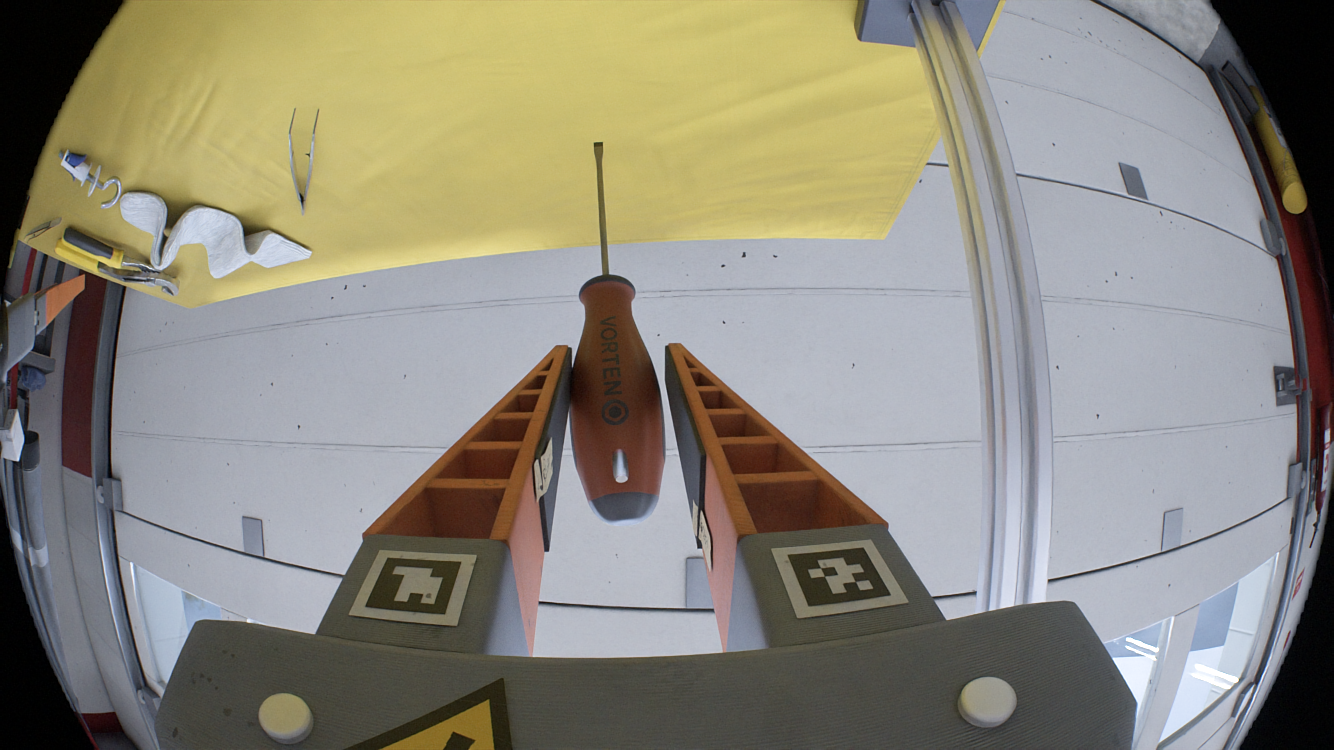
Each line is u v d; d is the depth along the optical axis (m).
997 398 0.164
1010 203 0.166
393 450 0.821
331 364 0.852
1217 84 0.683
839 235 0.495
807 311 0.775
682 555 0.759
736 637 0.079
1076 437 0.707
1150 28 0.734
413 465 0.816
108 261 0.330
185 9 0.121
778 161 0.369
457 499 0.093
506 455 0.108
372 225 0.444
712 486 0.101
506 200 0.424
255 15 0.160
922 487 0.732
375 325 0.849
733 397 0.136
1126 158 0.734
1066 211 0.743
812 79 0.272
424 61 0.242
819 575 0.070
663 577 0.759
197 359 0.905
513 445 0.109
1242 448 0.639
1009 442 0.159
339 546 0.818
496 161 0.362
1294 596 0.522
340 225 0.434
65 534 1.039
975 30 0.191
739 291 0.787
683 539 0.761
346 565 0.813
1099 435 0.701
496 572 0.071
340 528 0.820
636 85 0.285
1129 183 0.726
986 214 0.167
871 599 0.065
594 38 0.242
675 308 0.796
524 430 0.124
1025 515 0.160
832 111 0.302
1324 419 0.494
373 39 0.214
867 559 0.073
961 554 0.714
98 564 0.999
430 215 0.439
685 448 0.133
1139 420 0.693
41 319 0.162
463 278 0.838
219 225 0.364
